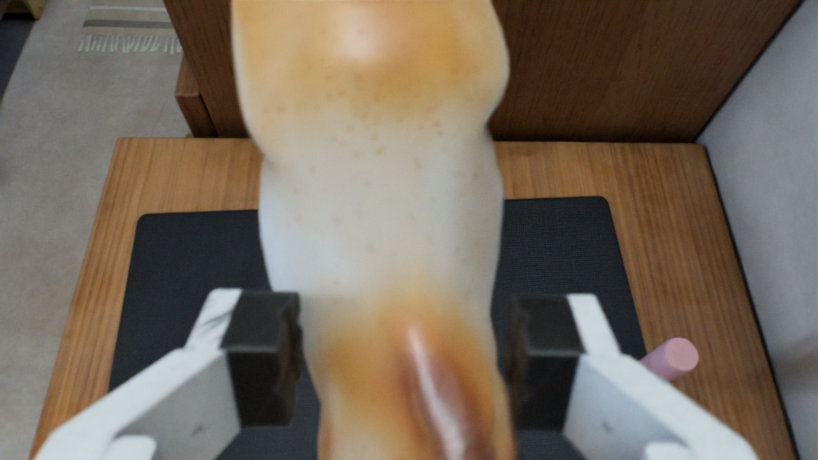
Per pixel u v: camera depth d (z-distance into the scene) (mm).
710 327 412
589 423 93
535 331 96
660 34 395
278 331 94
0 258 1224
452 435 94
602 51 408
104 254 419
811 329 365
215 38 392
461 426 94
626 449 87
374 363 101
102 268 414
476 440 94
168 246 422
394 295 101
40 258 1228
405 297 102
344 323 104
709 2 372
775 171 400
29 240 1246
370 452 100
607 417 89
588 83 437
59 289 1198
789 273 386
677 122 480
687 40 400
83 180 1320
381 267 101
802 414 373
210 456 94
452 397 97
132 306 400
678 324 412
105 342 390
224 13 373
